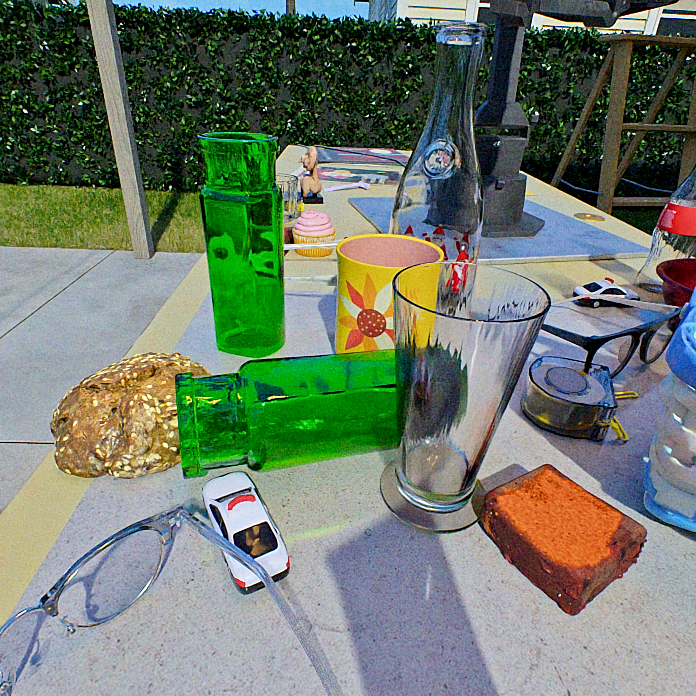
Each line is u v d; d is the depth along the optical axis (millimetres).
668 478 253
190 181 4315
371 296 359
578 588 218
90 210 3638
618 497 293
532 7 405
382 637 213
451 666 203
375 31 3740
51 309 2158
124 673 195
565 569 221
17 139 4137
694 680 203
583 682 200
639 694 197
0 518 261
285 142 4188
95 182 4350
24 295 2276
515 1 382
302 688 193
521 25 409
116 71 2306
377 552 251
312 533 260
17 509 266
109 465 281
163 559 242
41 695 187
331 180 1153
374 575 239
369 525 266
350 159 1425
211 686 193
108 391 301
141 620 214
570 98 4055
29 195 3990
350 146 4214
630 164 4333
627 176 4386
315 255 663
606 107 4081
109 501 273
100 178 4319
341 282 377
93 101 4001
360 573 240
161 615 217
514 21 407
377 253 423
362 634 213
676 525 264
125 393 303
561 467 314
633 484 303
